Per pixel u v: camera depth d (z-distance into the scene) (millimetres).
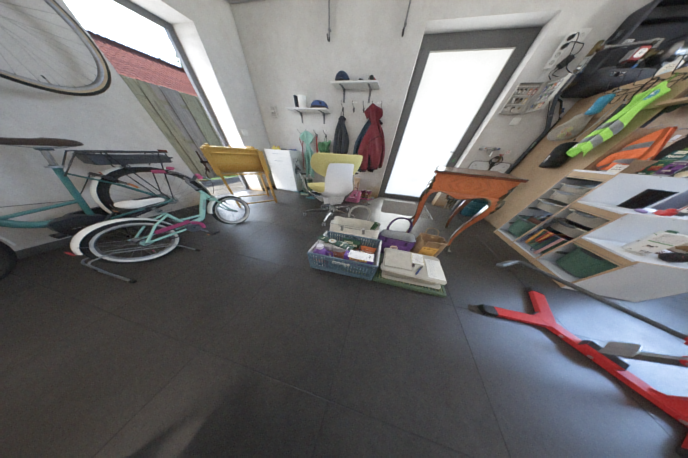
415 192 2701
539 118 1579
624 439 476
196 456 404
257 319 729
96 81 886
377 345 664
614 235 970
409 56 1497
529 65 1363
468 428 476
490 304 892
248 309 770
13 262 797
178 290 840
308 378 555
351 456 419
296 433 447
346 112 1959
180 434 432
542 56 1314
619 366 603
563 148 1313
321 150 2271
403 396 529
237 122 1959
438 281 857
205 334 658
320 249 919
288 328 702
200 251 1144
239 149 1602
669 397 533
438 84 1698
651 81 1002
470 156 1968
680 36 1041
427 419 487
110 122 1121
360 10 1376
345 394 524
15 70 815
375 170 2419
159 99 2234
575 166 1285
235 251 1171
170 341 628
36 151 921
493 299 925
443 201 2511
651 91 940
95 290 808
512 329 767
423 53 1560
